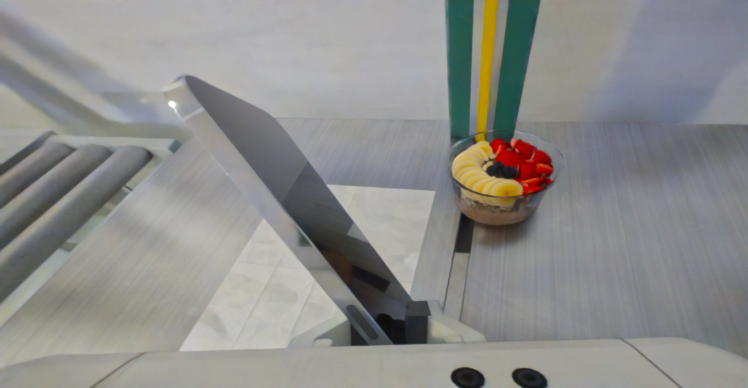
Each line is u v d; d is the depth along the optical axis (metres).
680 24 0.452
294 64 0.621
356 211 0.396
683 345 0.093
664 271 0.304
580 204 0.364
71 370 0.077
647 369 0.082
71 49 0.684
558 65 0.533
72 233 0.481
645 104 0.568
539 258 0.328
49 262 1.429
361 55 0.579
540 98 0.594
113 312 0.346
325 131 0.509
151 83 0.732
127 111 0.837
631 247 0.324
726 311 0.276
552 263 0.323
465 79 0.376
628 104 0.574
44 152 0.576
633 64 0.511
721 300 0.282
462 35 0.332
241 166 0.094
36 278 1.380
